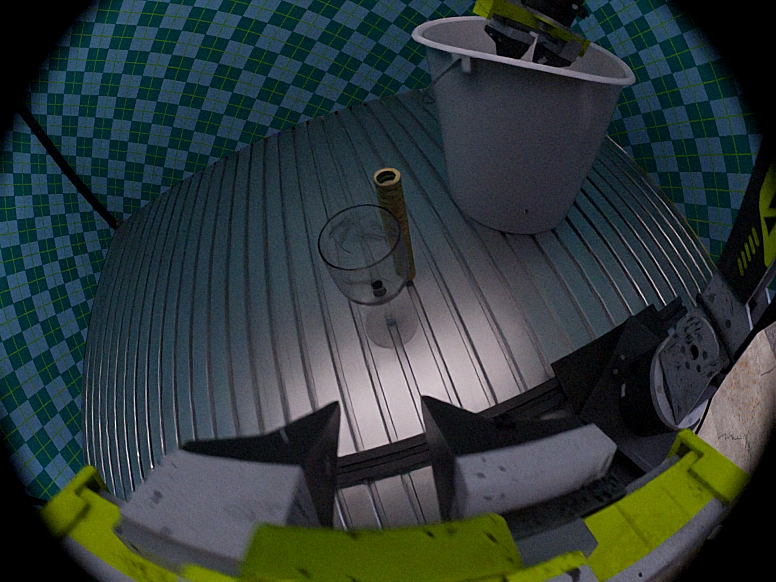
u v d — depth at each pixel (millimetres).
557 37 189
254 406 349
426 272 404
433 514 257
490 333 348
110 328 470
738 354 81
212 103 546
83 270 510
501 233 429
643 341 252
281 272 446
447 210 451
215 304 440
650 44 231
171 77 436
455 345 349
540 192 323
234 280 456
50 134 316
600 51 227
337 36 510
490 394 324
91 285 536
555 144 254
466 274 406
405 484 289
